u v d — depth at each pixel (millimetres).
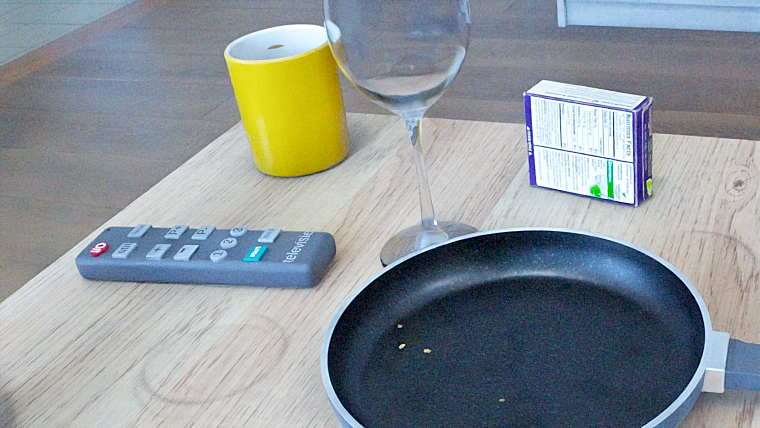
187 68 2235
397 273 524
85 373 499
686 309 487
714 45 2113
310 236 574
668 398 448
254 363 497
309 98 659
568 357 481
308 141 674
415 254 530
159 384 486
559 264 548
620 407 445
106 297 564
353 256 586
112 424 461
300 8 2610
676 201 619
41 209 1632
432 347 496
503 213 621
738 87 1889
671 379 460
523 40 2229
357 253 589
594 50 2135
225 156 732
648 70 2003
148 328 532
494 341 497
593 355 481
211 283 565
